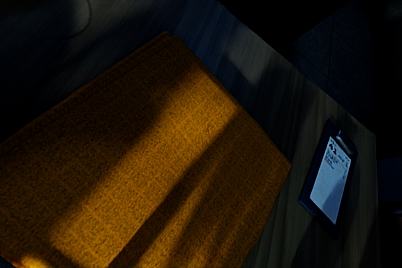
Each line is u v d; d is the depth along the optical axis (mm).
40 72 229
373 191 456
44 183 195
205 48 345
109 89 243
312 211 353
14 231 176
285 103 400
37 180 193
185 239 237
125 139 237
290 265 311
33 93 221
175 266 225
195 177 265
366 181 454
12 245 173
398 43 2382
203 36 350
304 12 1481
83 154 215
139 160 240
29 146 197
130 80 257
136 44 290
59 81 235
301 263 321
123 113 243
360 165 459
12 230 175
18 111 212
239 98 350
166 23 323
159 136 257
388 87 2221
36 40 236
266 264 294
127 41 285
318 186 375
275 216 322
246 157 309
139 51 277
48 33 243
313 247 340
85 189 209
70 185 204
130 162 235
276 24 1592
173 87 279
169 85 278
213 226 256
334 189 392
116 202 218
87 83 238
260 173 312
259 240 298
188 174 262
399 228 449
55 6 255
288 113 396
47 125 207
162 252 223
